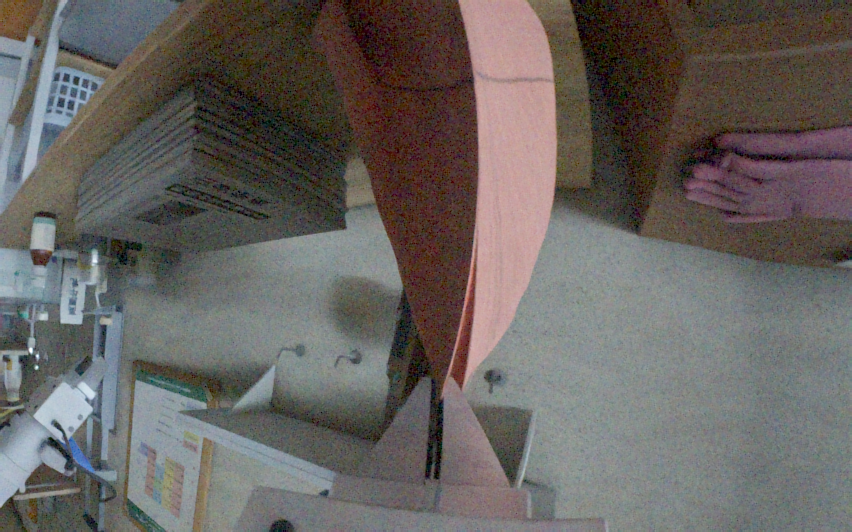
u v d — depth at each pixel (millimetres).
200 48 214
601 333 217
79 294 1117
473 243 82
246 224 385
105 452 1094
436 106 101
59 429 454
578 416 239
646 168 96
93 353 1152
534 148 80
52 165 446
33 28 908
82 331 1366
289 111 280
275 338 620
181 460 820
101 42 614
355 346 492
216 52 216
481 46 66
